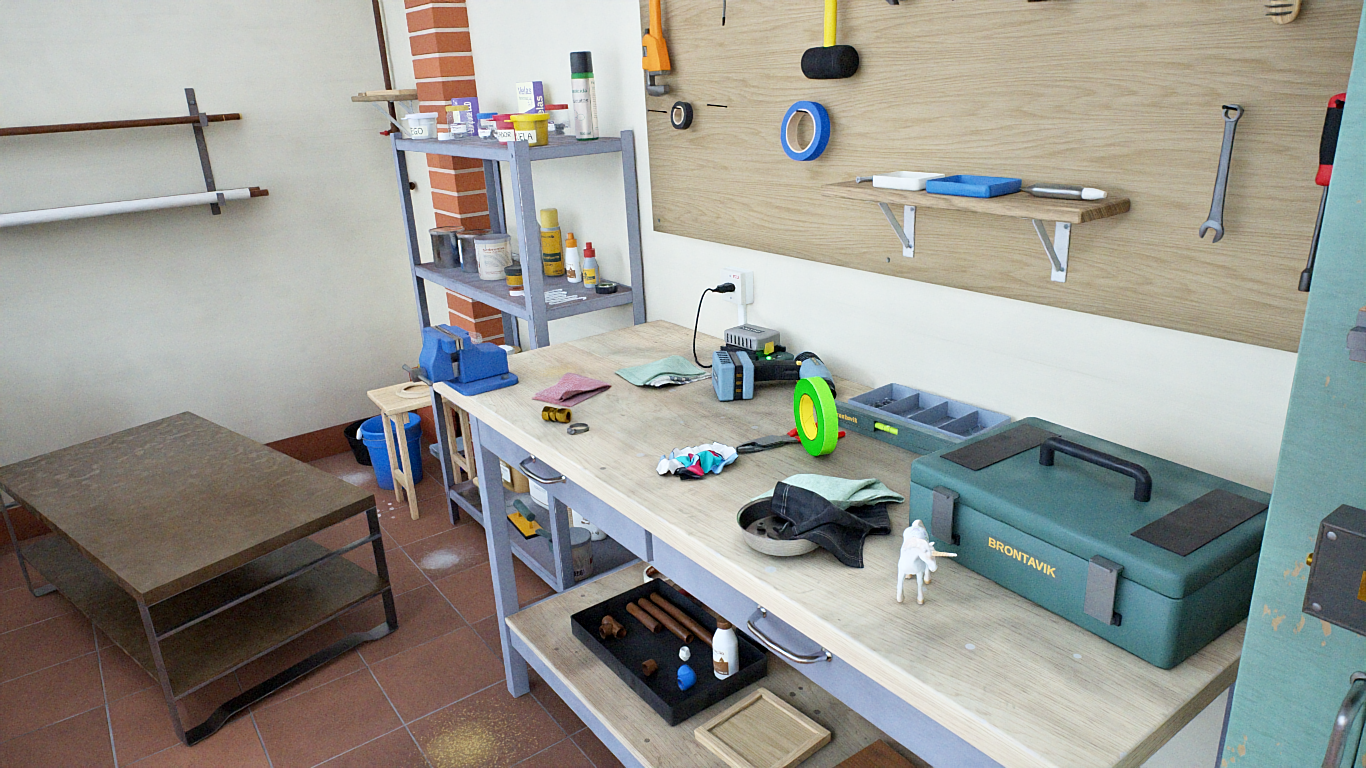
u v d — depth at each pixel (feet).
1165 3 3.835
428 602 8.934
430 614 8.729
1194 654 3.136
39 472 8.895
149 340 10.966
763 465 4.810
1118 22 4.012
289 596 8.175
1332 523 2.163
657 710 6.007
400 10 10.998
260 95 11.043
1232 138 3.659
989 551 3.601
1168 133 3.950
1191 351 4.145
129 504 8.080
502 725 7.170
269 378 11.911
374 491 11.463
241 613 7.948
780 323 6.505
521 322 10.252
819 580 3.709
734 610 4.292
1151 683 3.005
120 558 7.131
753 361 5.979
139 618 7.956
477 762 6.794
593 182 8.196
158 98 10.423
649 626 6.876
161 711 7.551
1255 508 3.314
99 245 10.425
